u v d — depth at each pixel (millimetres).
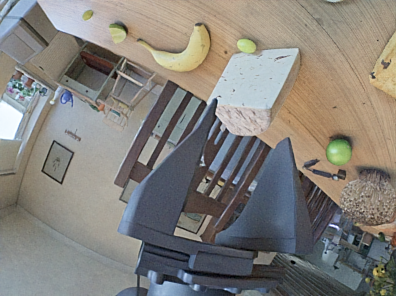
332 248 5632
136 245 2257
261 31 150
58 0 182
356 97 141
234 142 497
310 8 90
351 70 117
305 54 144
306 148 356
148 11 188
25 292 803
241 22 152
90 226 2078
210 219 2531
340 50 108
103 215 2128
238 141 499
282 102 166
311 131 281
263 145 509
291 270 4221
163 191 59
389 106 107
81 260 1820
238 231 121
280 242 78
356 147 220
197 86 367
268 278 62
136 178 454
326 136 261
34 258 1266
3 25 436
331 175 380
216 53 230
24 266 1058
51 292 1038
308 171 483
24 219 1676
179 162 66
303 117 259
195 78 336
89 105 1851
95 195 2095
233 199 524
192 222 2448
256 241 97
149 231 52
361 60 97
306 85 188
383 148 165
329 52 119
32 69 1170
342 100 164
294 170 88
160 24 211
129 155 433
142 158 2247
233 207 530
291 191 83
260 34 155
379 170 208
